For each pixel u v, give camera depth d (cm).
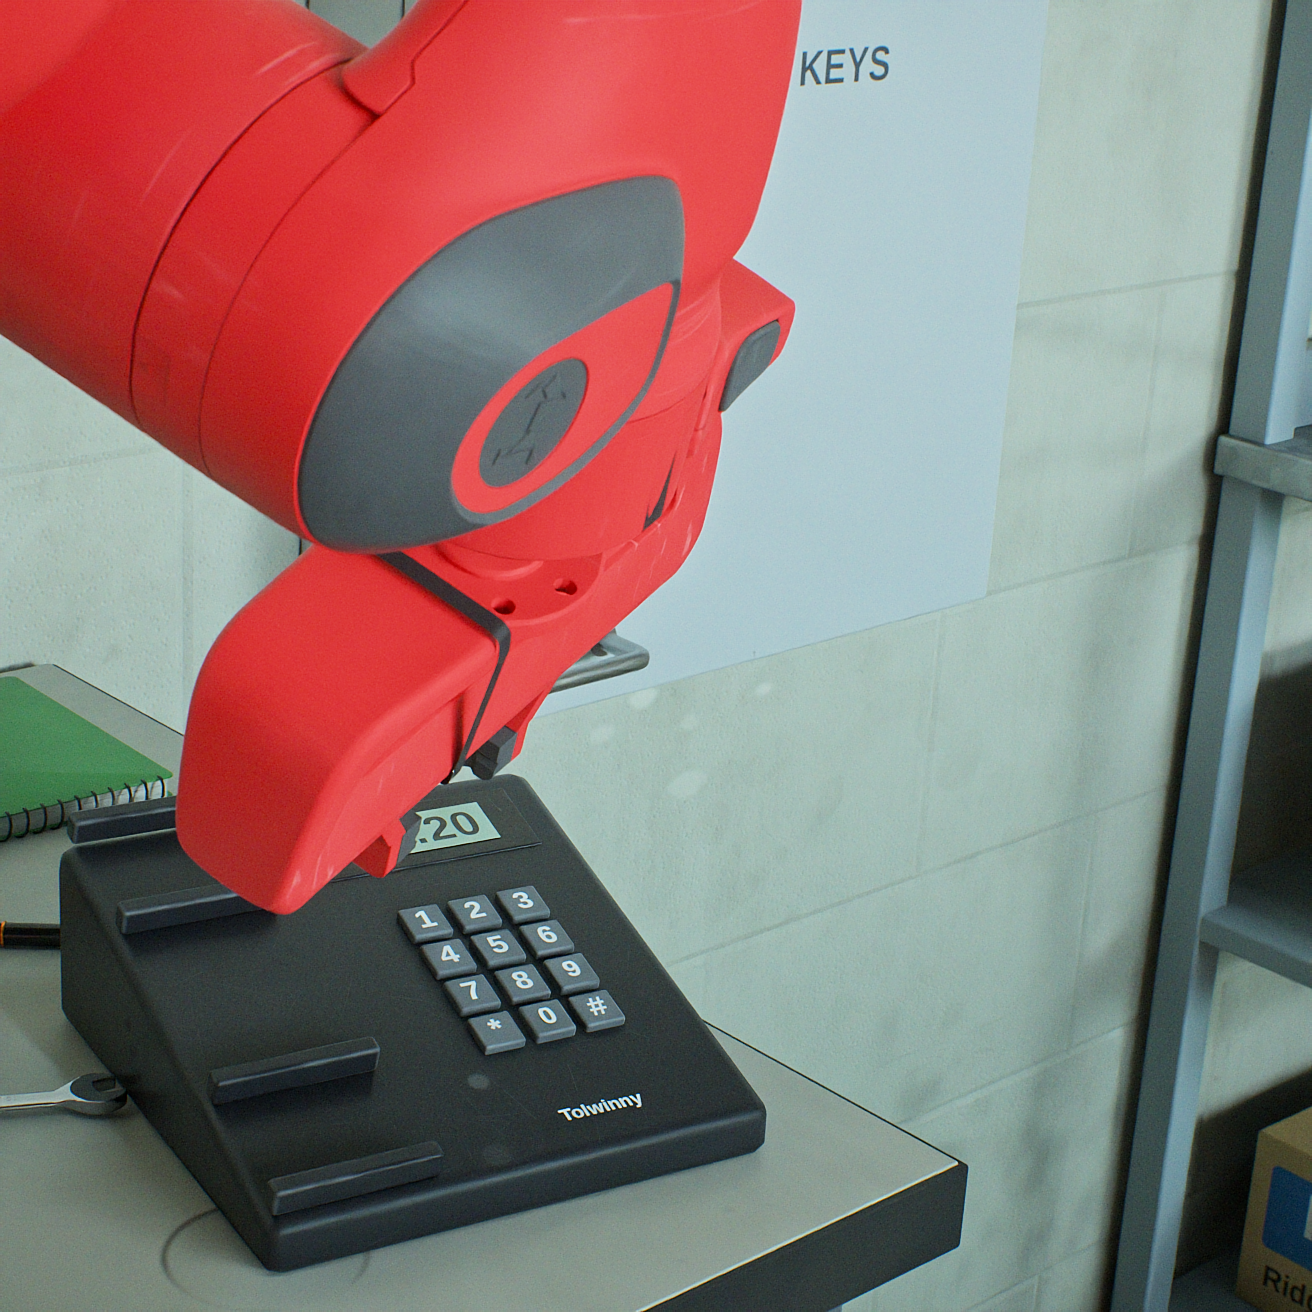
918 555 169.6
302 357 53.8
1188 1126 222.3
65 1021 102.9
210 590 144.9
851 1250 93.8
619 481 67.3
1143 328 194.2
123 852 100.3
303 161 54.4
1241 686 208.1
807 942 188.9
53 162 55.5
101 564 139.8
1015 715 197.5
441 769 75.2
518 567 73.0
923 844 194.6
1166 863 217.2
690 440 70.0
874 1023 197.0
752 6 58.3
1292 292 197.1
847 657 182.6
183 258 54.5
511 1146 92.0
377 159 54.4
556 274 55.4
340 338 53.5
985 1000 205.7
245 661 68.4
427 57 55.6
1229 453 202.0
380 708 67.9
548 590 73.0
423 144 54.7
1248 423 201.5
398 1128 91.7
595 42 56.4
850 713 184.6
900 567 168.8
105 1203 91.3
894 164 157.6
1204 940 214.4
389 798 73.0
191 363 55.1
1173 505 203.2
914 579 170.0
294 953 97.7
